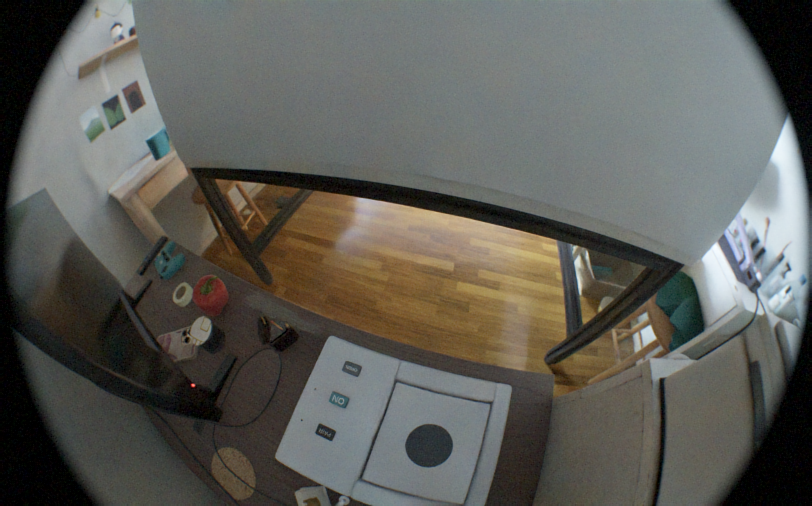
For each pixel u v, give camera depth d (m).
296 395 0.310
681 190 0.188
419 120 0.283
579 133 0.220
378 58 0.231
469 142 0.286
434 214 1.368
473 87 0.230
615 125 0.190
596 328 0.525
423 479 0.198
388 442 0.231
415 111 0.275
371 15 0.189
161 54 0.224
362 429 0.242
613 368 0.593
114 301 0.208
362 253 1.180
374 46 0.220
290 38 0.221
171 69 0.259
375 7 0.180
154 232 0.537
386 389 0.279
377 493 0.184
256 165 0.438
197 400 0.194
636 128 0.177
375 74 0.248
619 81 0.152
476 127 0.267
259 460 0.226
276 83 0.280
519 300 0.994
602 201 0.268
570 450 0.202
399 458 0.217
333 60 0.242
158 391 0.130
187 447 0.199
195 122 0.372
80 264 0.142
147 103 0.548
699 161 0.144
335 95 0.282
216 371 0.314
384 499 0.179
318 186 0.449
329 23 0.201
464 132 0.278
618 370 0.568
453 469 0.205
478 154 0.294
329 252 1.185
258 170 0.463
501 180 0.311
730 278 0.172
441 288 1.047
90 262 0.198
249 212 1.422
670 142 0.160
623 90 0.156
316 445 0.222
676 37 0.069
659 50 0.096
